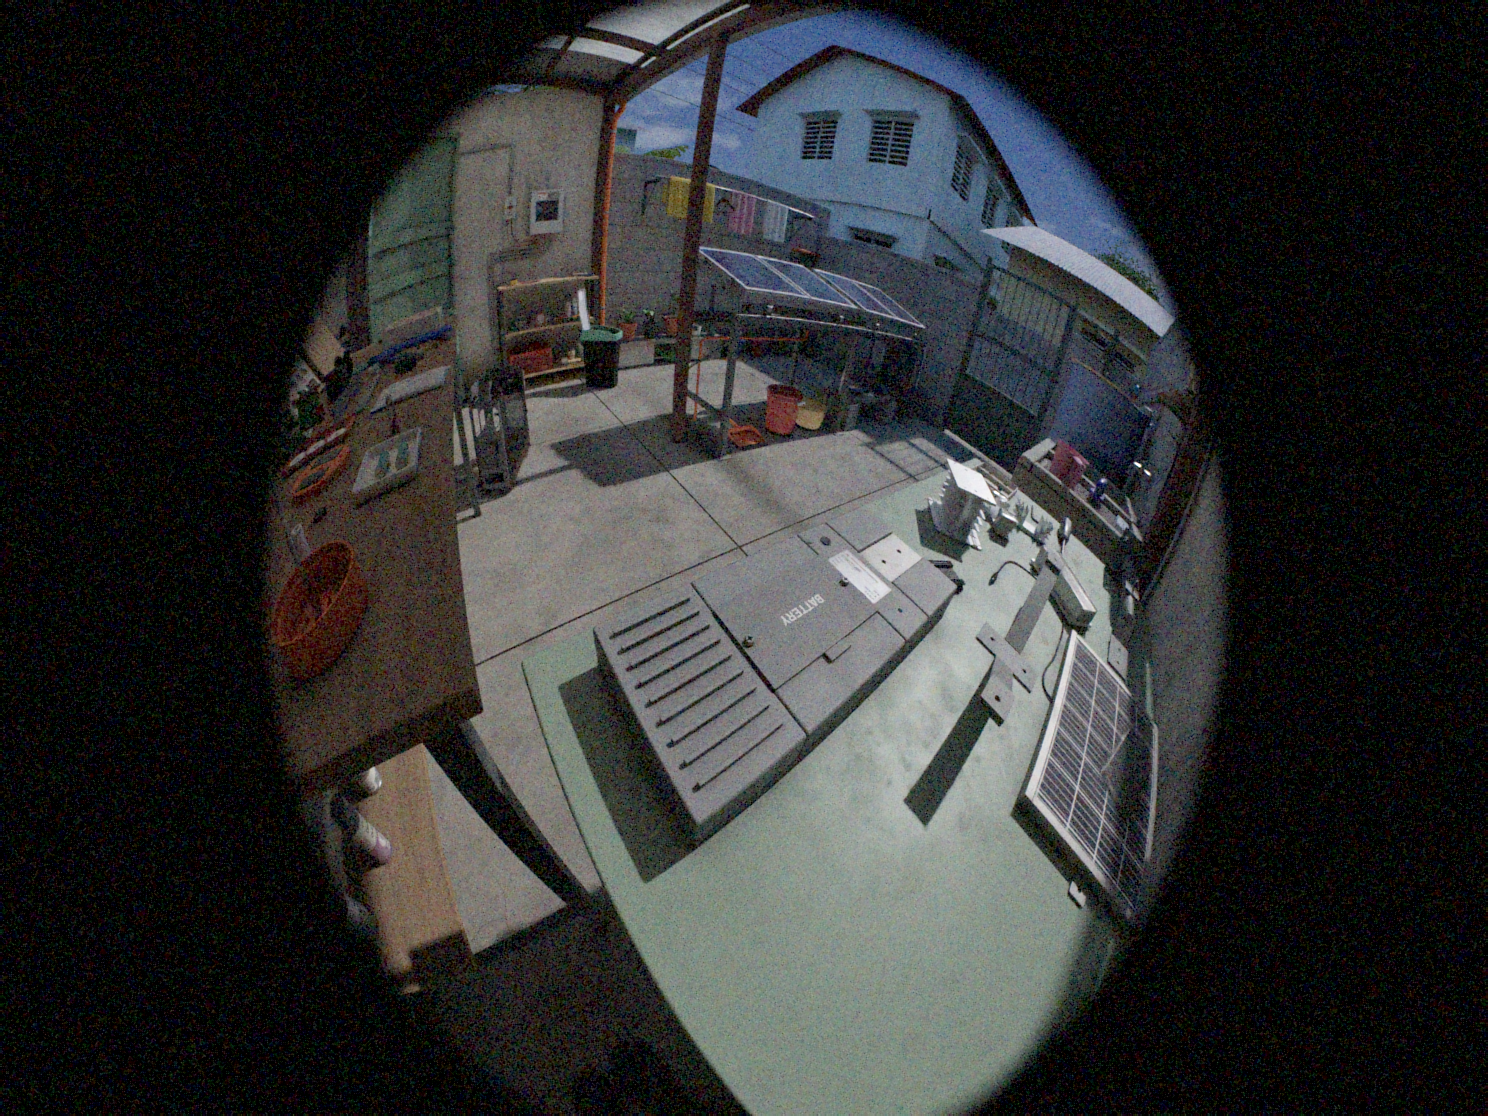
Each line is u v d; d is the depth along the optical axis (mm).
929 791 303
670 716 265
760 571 395
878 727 344
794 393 2783
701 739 262
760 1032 170
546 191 2150
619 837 246
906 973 199
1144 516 960
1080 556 716
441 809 783
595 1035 544
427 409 455
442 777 843
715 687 288
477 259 2178
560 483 1931
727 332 4276
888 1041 165
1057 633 491
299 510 253
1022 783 312
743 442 2581
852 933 220
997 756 333
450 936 464
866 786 302
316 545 228
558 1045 500
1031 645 460
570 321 2829
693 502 1980
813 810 283
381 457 315
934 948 211
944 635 445
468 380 2679
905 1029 170
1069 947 189
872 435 3198
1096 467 1428
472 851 745
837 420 2969
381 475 307
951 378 3589
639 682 280
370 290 1223
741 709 284
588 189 2445
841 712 315
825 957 208
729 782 244
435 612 221
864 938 218
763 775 254
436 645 204
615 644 304
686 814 231
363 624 195
